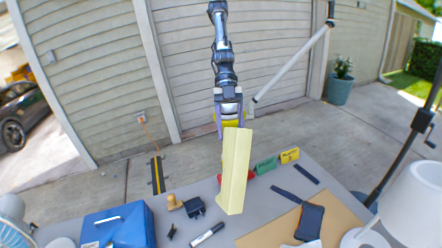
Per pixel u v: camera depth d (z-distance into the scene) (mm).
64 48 1254
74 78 1424
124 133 1933
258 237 494
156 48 1736
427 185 172
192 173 1771
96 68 1467
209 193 667
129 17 1347
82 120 1674
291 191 616
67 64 1334
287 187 634
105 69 1515
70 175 1951
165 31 1712
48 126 3704
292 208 557
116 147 1995
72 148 2532
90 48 1359
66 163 2189
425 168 205
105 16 1257
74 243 501
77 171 2005
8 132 2542
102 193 1653
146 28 1429
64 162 2218
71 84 1444
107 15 1259
